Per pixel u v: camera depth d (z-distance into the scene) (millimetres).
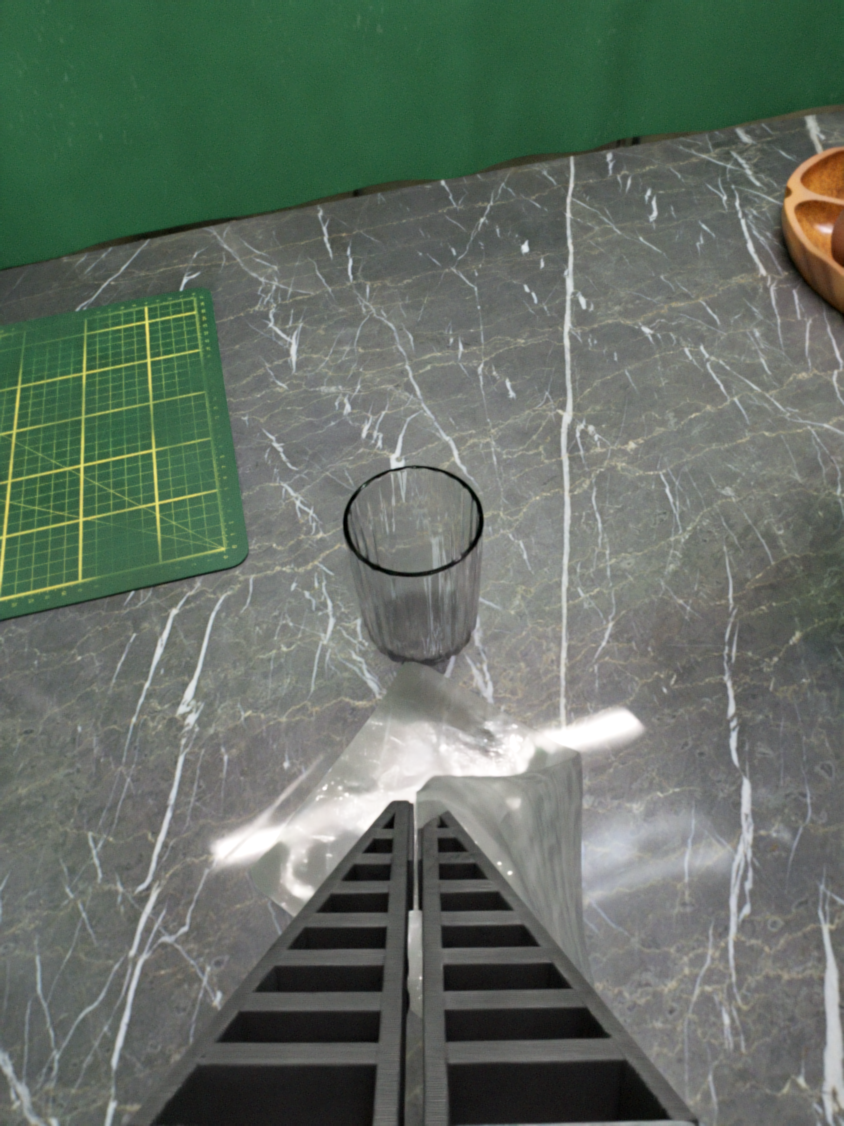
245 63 572
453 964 116
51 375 550
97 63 546
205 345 563
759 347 543
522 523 456
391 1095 91
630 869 339
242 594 434
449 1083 98
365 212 667
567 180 688
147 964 323
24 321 590
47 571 446
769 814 351
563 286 593
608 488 470
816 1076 290
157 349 562
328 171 667
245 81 582
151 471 490
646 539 446
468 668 401
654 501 463
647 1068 95
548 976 117
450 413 514
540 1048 99
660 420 503
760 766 364
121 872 346
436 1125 87
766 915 325
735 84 705
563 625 414
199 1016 311
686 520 453
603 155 714
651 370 532
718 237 627
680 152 713
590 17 621
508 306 580
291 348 560
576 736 377
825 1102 285
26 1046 306
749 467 476
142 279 620
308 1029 108
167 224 662
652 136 1009
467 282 600
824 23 688
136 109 580
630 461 483
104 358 559
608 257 614
